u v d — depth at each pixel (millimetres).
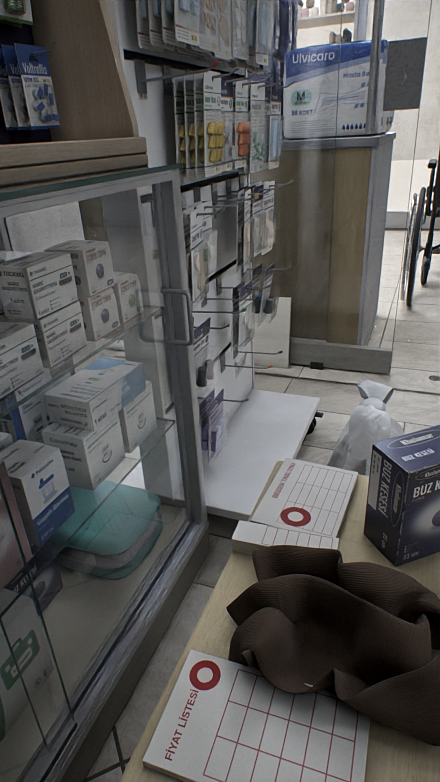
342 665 454
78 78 788
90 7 734
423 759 392
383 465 542
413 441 552
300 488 676
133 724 883
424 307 2768
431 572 554
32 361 684
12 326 671
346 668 451
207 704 430
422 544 563
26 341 669
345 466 809
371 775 385
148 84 914
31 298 673
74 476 870
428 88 4262
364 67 1710
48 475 751
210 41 922
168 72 967
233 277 1445
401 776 383
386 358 2011
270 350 2151
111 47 746
